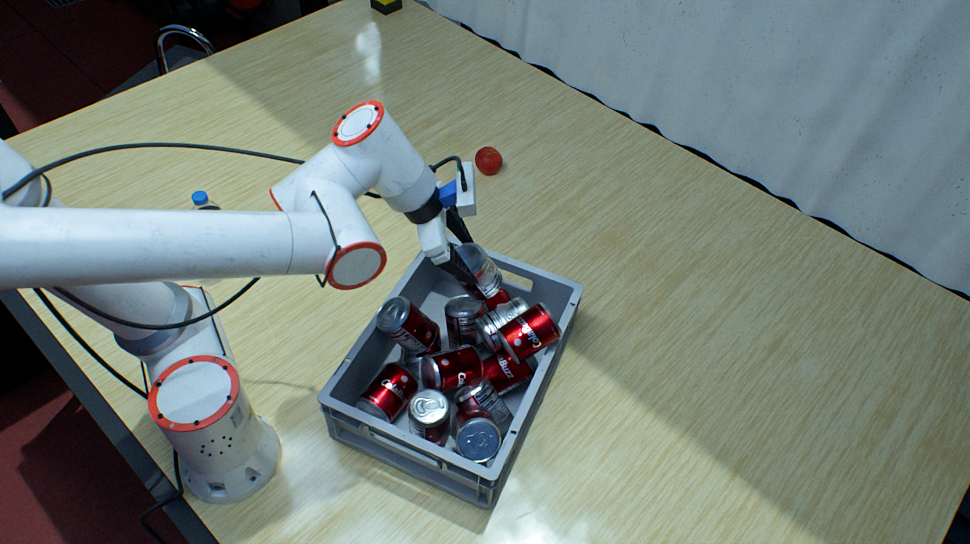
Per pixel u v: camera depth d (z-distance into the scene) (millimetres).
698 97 1500
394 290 1123
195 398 874
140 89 1647
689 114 1540
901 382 1194
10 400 1996
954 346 1252
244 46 1792
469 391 1031
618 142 1602
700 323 1259
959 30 1104
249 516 987
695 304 1288
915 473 1083
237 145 1529
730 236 1413
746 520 1019
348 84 1704
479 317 1112
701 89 1484
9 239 577
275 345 1182
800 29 1268
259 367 1152
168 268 664
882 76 1215
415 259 1171
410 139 1573
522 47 1793
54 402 1998
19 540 1743
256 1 2858
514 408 1120
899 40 1169
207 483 969
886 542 1008
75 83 3015
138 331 885
